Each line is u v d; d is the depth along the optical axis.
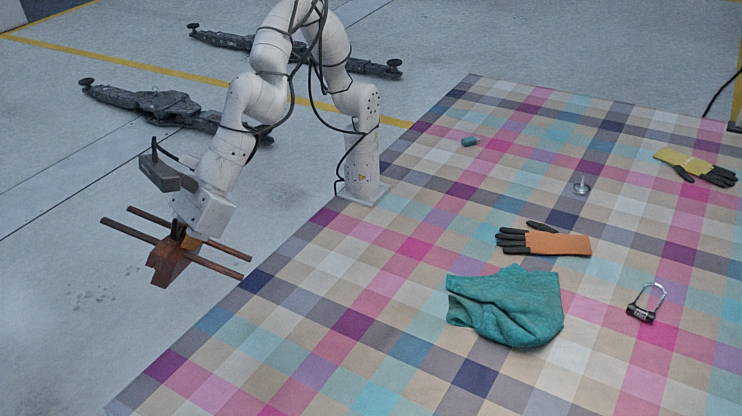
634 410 1.033
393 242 1.454
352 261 1.404
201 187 0.987
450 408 1.058
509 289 1.266
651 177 1.627
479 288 1.269
